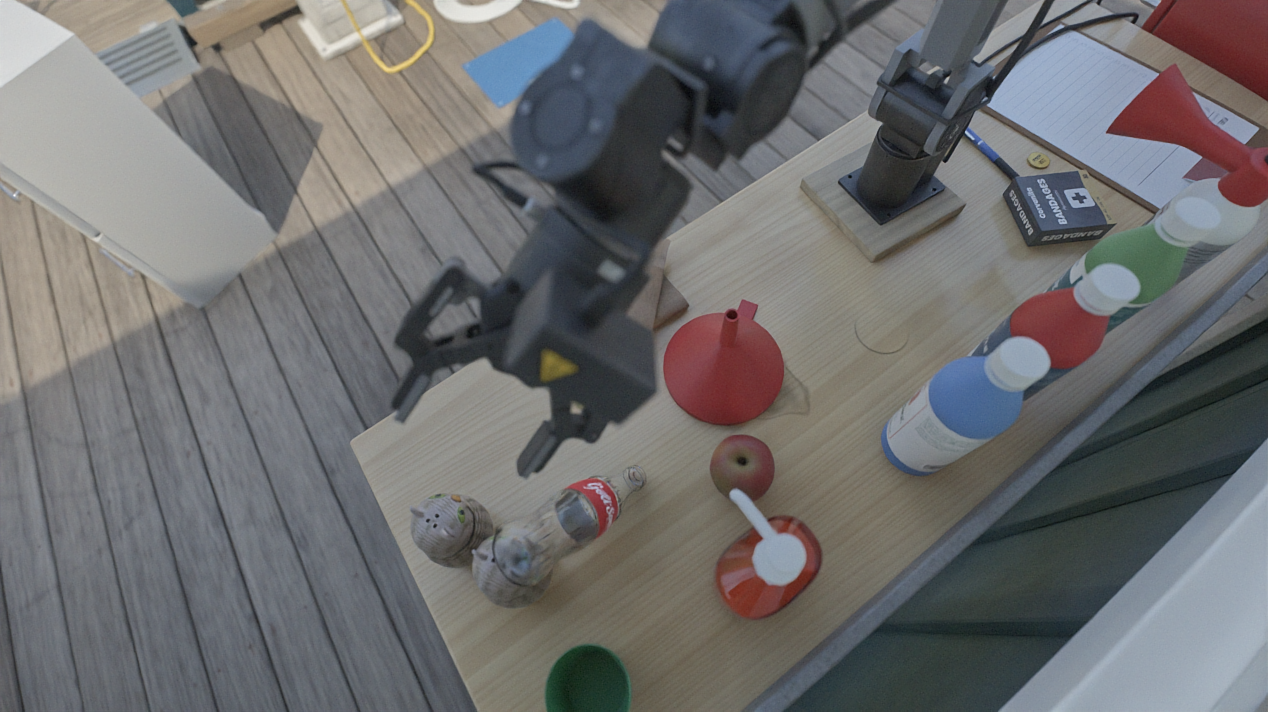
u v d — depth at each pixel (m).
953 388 0.433
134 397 1.740
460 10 2.429
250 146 2.194
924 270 0.655
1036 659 0.522
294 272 1.901
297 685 1.350
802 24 0.293
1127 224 0.659
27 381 1.799
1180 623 0.348
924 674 0.684
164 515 1.565
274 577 1.466
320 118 2.230
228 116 2.284
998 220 0.677
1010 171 0.697
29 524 1.586
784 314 0.645
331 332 1.783
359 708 1.320
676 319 0.654
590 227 0.287
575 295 0.270
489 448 0.605
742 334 0.576
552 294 0.257
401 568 1.448
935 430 0.464
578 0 2.390
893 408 0.587
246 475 1.596
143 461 1.642
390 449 0.614
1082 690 0.338
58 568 1.523
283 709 1.331
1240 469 0.471
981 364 0.416
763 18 0.283
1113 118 0.727
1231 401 0.741
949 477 0.552
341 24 2.336
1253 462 0.464
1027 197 0.651
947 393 0.437
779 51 0.275
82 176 1.439
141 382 1.762
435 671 1.338
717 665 0.499
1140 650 0.344
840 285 0.656
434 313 0.324
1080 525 0.747
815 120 2.003
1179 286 0.619
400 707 1.311
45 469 1.657
